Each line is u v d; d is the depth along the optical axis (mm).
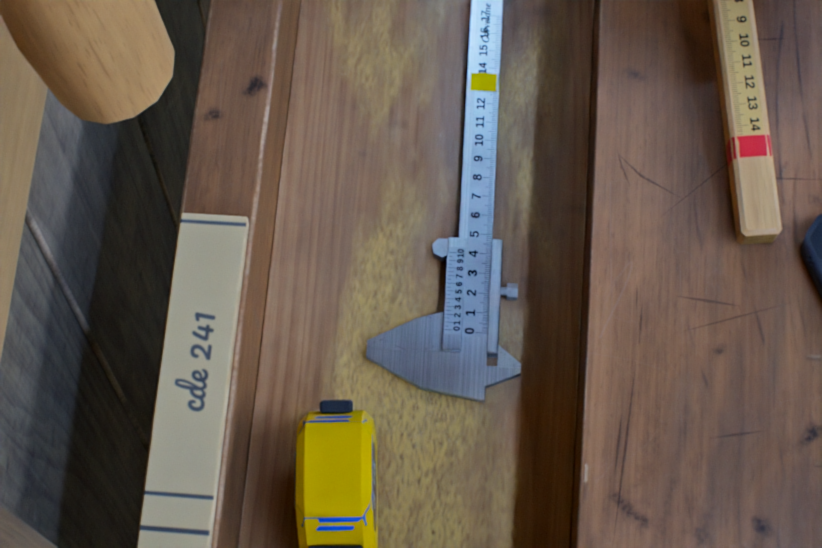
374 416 855
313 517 774
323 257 887
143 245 1056
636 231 822
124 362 1022
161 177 1100
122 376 1018
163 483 775
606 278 814
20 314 796
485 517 835
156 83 449
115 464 1012
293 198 900
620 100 848
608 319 806
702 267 814
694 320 805
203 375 793
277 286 882
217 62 862
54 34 413
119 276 996
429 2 941
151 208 1073
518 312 873
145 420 1091
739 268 813
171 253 1144
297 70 928
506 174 901
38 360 831
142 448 1087
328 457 779
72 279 888
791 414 786
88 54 422
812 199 825
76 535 925
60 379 875
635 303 809
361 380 862
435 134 911
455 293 870
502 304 875
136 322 1049
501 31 927
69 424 898
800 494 772
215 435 783
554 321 871
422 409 855
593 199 829
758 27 861
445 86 921
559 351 865
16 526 441
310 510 774
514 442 848
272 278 884
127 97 444
